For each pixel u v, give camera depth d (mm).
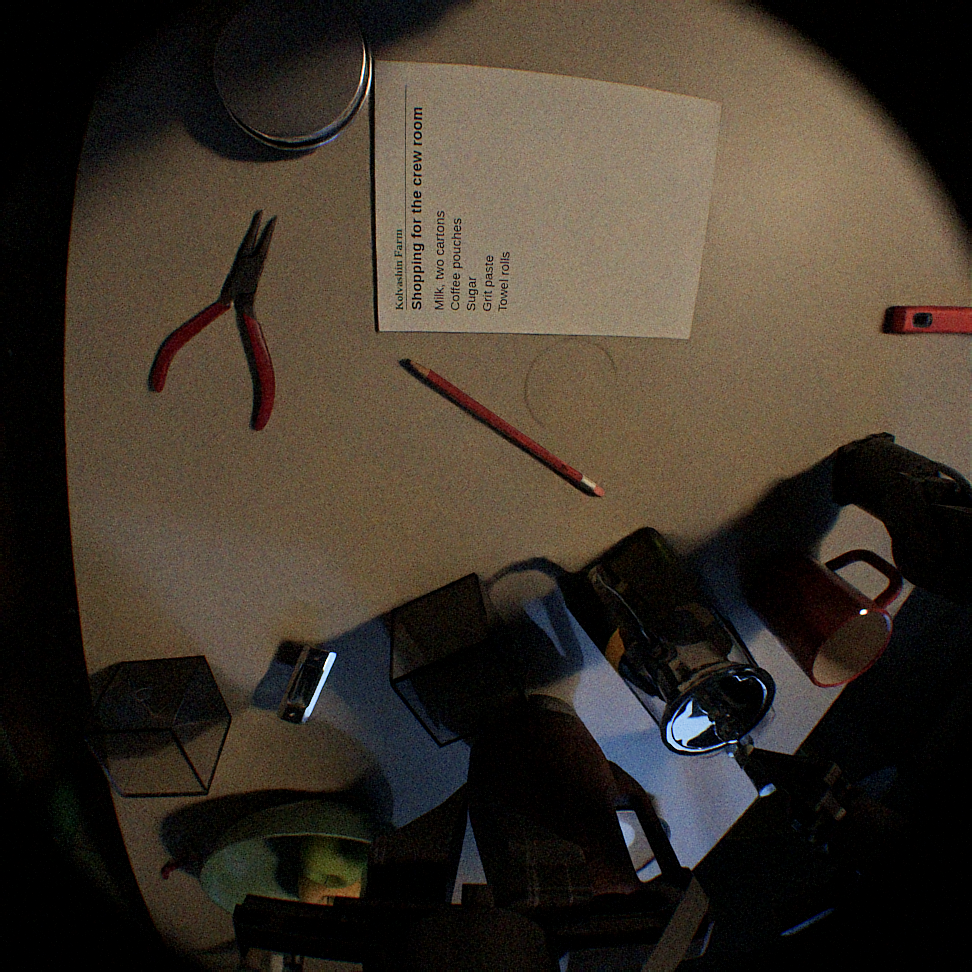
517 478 354
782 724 535
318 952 142
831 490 400
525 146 264
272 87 215
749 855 1297
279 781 457
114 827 895
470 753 436
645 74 256
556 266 294
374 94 243
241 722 417
